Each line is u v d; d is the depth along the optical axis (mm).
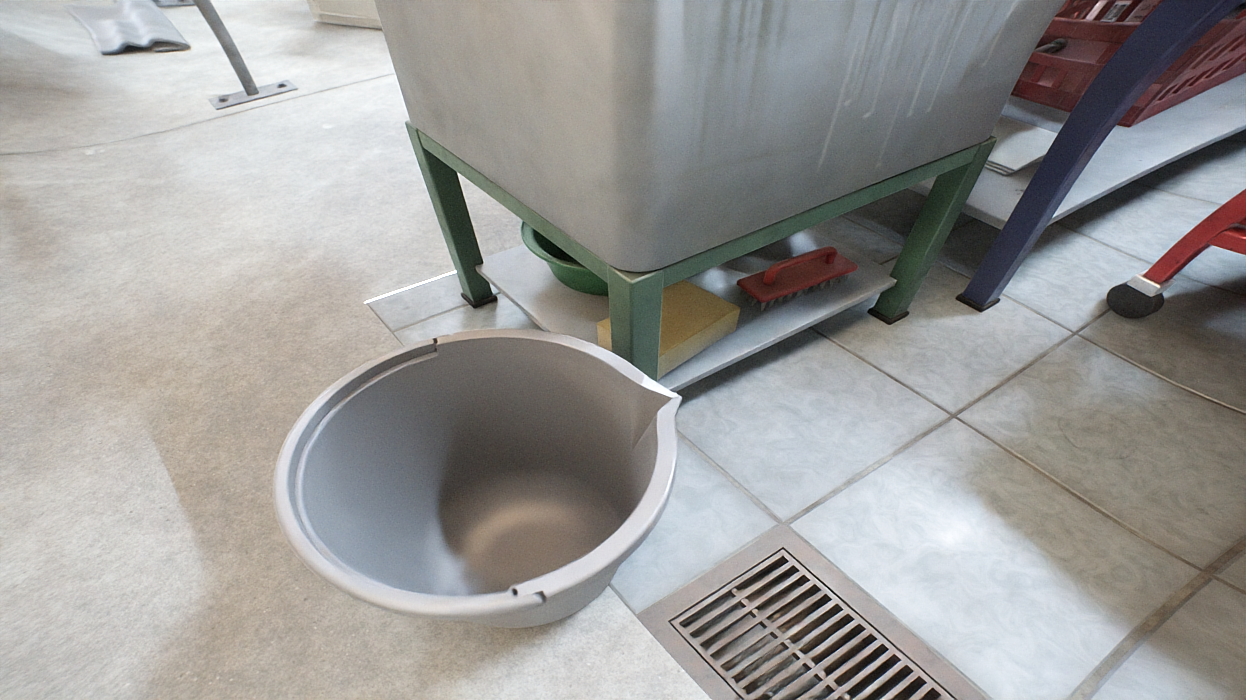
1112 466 764
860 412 837
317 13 2173
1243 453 778
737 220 538
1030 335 940
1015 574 666
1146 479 749
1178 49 644
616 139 422
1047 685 587
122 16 2178
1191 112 1119
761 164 499
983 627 625
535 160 531
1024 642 613
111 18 2165
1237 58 1127
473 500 719
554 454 696
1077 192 931
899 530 710
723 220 526
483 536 709
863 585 664
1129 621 630
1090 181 955
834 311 859
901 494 745
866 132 548
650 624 639
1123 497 731
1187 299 996
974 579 664
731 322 800
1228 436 796
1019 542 693
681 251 525
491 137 576
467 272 945
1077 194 926
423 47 583
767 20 392
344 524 506
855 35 448
